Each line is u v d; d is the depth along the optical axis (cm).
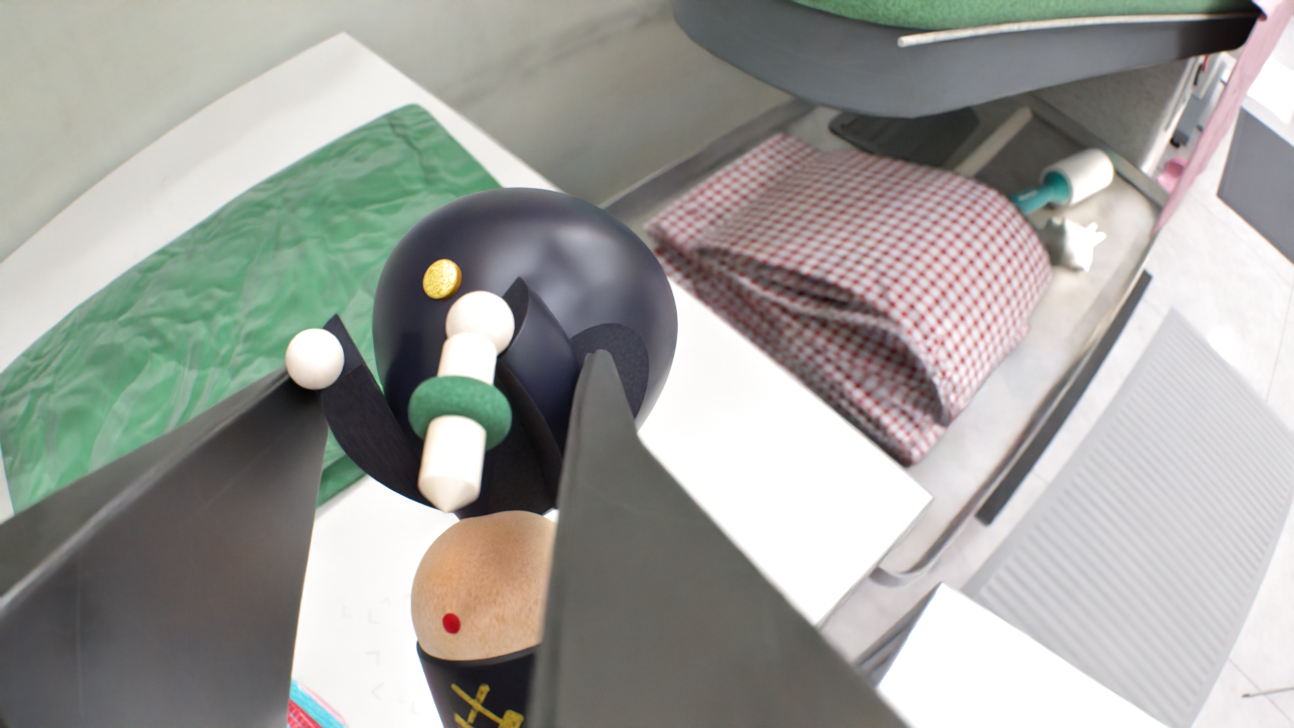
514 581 9.1
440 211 10.6
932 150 80.7
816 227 58.8
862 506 29.6
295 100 46.1
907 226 56.1
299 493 9.1
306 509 9.3
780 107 81.5
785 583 27.8
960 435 59.9
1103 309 68.6
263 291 33.1
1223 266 146.4
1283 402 122.6
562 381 9.0
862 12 25.6
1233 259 148.4
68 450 27.7
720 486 30.1
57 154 39.7
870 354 57.8
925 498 29.8
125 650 5.3
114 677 5.0
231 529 7.5
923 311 50.9
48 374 29.2
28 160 37.7
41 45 33.5
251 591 7.8
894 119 84.1
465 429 7.3
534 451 10.2
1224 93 36.4
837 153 69.2
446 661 9.1
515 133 77.2
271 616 8.2
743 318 64.0
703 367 33.5
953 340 51.4
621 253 10.6
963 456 58.7
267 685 7.8
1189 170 43.4
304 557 9.2
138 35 39.6
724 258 60.8
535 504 10.5
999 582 102.7
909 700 30.7
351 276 33.8
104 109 41.1
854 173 64.7
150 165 43.0
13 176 37.3
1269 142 187.6
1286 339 133.6
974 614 32.9
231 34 46.3
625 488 6.0
